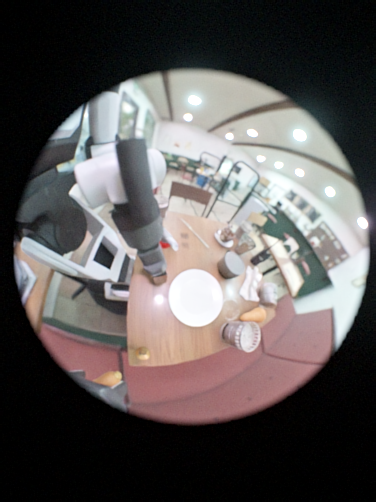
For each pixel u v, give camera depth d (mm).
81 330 311
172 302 254
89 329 394
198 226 536
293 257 820
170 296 262
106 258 239
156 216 111
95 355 155
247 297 343
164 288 285
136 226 121
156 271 191
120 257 259
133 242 139
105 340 334
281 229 2028
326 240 1492
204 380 231
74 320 353
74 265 103
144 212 95
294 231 1620
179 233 454
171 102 915
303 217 2427
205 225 565
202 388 190
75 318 370
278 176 3263
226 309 299
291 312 686
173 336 202
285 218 1885
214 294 316
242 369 286
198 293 304
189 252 406
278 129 699
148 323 204
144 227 130
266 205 2481
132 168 59
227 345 212
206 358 333
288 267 685
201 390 179
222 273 368
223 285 359
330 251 1324
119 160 50
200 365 298
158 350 163
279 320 590
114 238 240
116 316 596
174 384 192
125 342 401
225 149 3726
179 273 334
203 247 450
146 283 274
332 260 1220
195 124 2446
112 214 109
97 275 156
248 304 334
